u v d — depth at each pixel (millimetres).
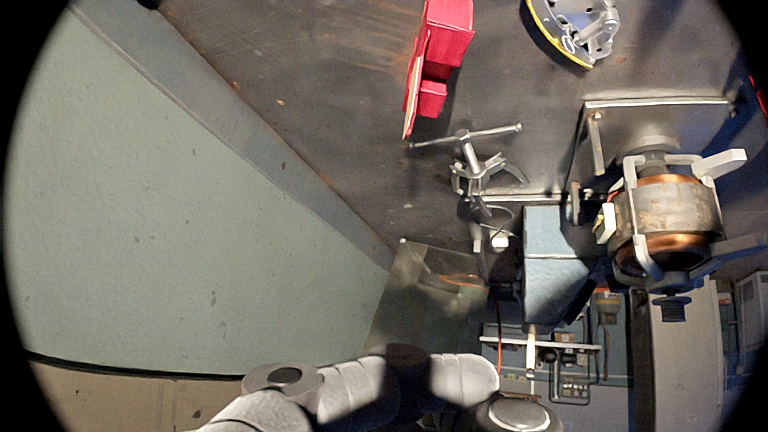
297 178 566
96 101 296
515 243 785
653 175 393
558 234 559
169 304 377
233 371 467
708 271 318
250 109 462
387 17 312
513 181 557
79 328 280
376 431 119
